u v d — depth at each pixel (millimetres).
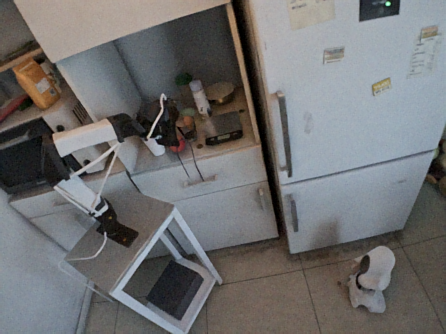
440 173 1669
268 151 1269
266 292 1474
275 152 957
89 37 743
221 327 1396
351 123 883
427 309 1176
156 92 1473
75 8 682
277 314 1374
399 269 1359
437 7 618
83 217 1378
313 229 1334
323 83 773
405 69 751
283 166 1003
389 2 613
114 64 1213
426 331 1108
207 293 1427
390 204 1239
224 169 1164
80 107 1139
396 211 1288
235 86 1484
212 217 1407
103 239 996
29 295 1253
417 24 655
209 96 1395
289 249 1480
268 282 1512
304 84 772
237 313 1430
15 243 1259
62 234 1478
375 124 892
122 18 717
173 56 1341
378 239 1514
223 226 1473
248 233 1542
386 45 697
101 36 745
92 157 1149
